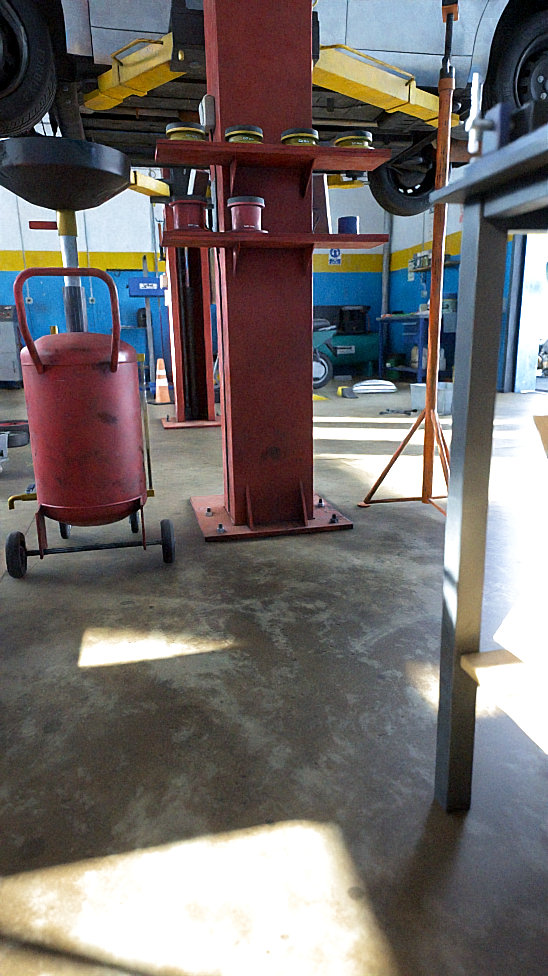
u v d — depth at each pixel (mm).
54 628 1545
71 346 1775
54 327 1940
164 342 9493
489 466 811
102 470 1863
